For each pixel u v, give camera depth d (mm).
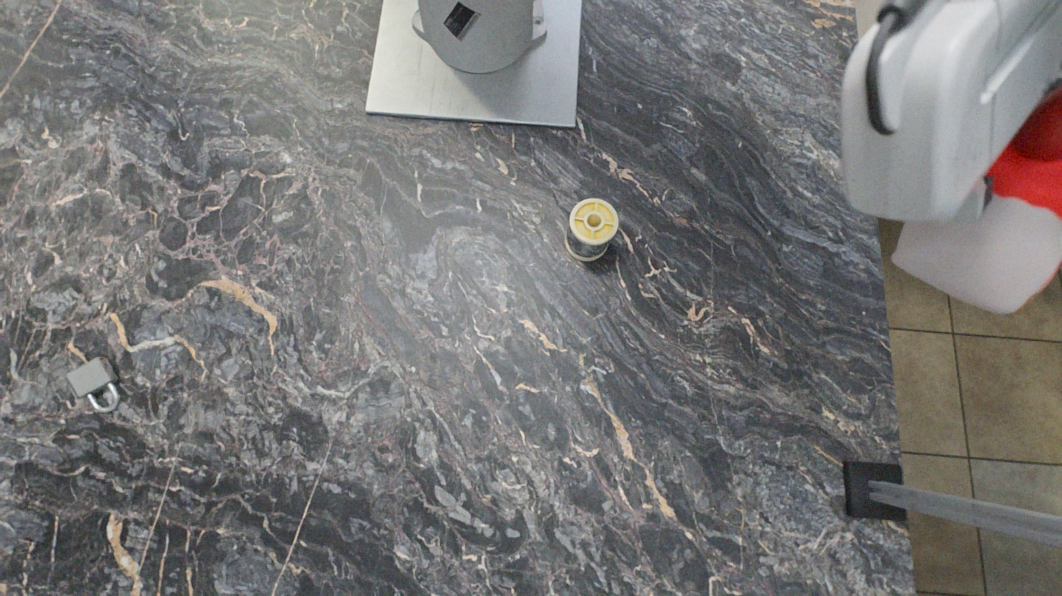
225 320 574
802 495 537
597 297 586
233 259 592
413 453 542
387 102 634
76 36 662
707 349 573
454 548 520
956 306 1346
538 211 611
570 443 547
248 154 624
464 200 613
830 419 556
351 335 572
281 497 530
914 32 157
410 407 554
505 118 631
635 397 559
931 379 1299
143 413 549
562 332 576
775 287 592
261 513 526
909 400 1286
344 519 526
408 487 534
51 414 547
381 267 592
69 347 565
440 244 599
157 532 521
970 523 408
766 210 615
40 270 586
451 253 597
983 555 1201
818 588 516
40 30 663
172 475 534
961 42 151
